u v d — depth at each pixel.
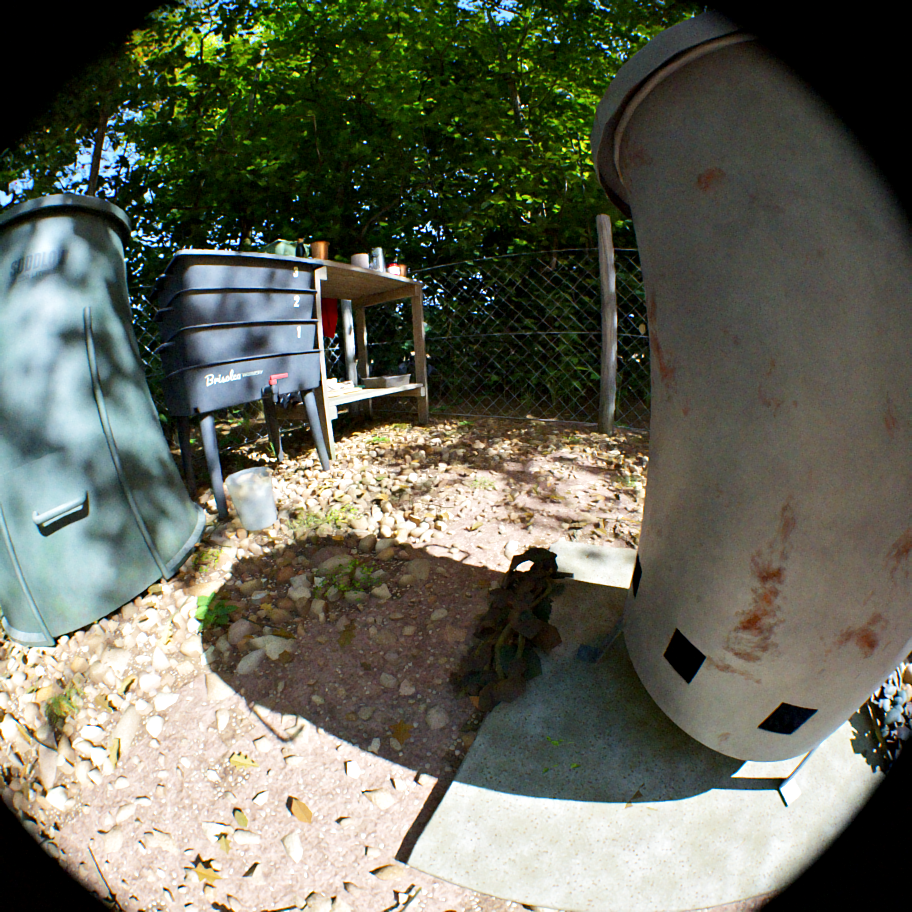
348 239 2.232
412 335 2.635
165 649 0.365
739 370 0.116
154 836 0.087
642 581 0.251
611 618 0.406
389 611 0.491
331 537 0.736
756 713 0.104
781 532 0.102
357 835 0.166
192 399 0.684
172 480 0.648
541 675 0.337
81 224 0.252
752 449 0.119
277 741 0.259
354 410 2.300
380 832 0.172
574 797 0.182
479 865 0.131
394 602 0.514
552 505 0.808
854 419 0.055
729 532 0.139
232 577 0.578
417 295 1.588
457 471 1.105
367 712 0.308
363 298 1.740
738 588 0.129
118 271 0.423
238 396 0.796
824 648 0.068
